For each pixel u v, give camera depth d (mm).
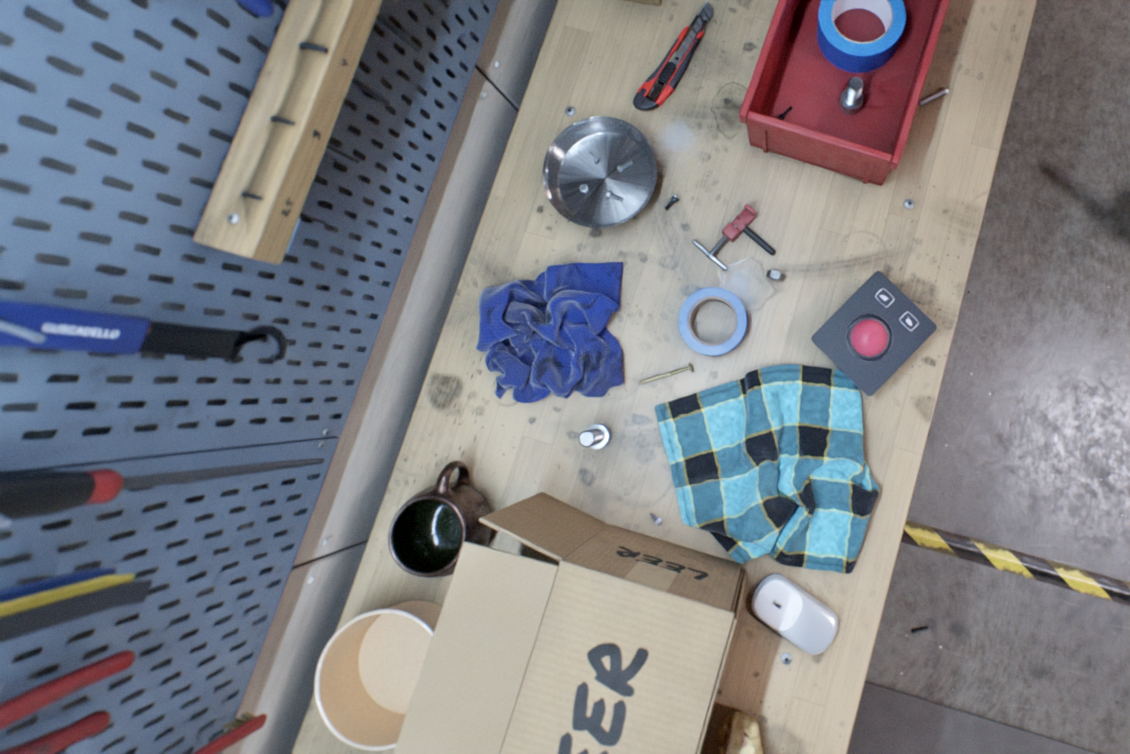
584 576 698
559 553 717
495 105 953
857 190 956
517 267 945
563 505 880
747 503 869
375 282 772
